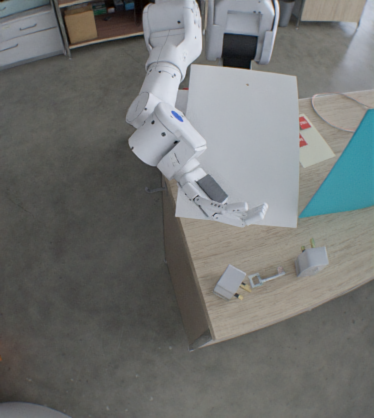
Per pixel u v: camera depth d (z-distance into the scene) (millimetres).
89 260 1571
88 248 1607
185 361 1278
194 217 636
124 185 1806
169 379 1234
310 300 526
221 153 659
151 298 1454
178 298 1248
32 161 1933
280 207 622
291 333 1306
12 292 1479
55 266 1557
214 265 581
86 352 1315
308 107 795
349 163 461
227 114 676
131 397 1191
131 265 1550
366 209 620
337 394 1090
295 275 557
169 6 694
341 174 488
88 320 1402
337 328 1286
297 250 584
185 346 1318
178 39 699
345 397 1070
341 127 753
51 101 2226
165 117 543
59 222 1695
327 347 1240
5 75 2460
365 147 426
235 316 524
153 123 561
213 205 480
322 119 770
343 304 1350
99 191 1792
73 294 1474
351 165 467
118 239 1629
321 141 729
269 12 849
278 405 1113
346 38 2639
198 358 1283
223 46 992
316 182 666
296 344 1273
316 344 1258
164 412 1145
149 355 1302
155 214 1699
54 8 2177
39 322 1394
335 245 582
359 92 830
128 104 2159
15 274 1533
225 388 1192
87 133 2033
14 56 2385
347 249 574
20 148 1998
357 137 404
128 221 1683
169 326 1375
